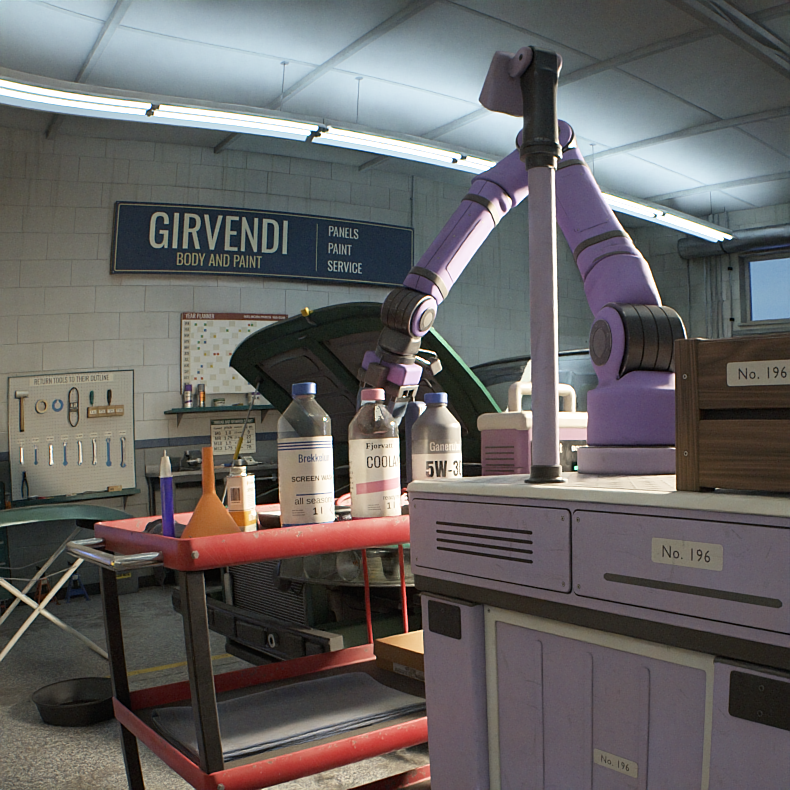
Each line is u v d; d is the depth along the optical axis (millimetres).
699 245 8753
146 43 3967
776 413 730
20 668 3725
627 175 7553
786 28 4150
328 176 6803
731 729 773
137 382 5931
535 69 884
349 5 3893
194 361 6213
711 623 775
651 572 821
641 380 1204
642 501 819
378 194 7205
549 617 958
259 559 1141
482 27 4322
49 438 5456
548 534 930
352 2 3861
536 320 955
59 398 5464
